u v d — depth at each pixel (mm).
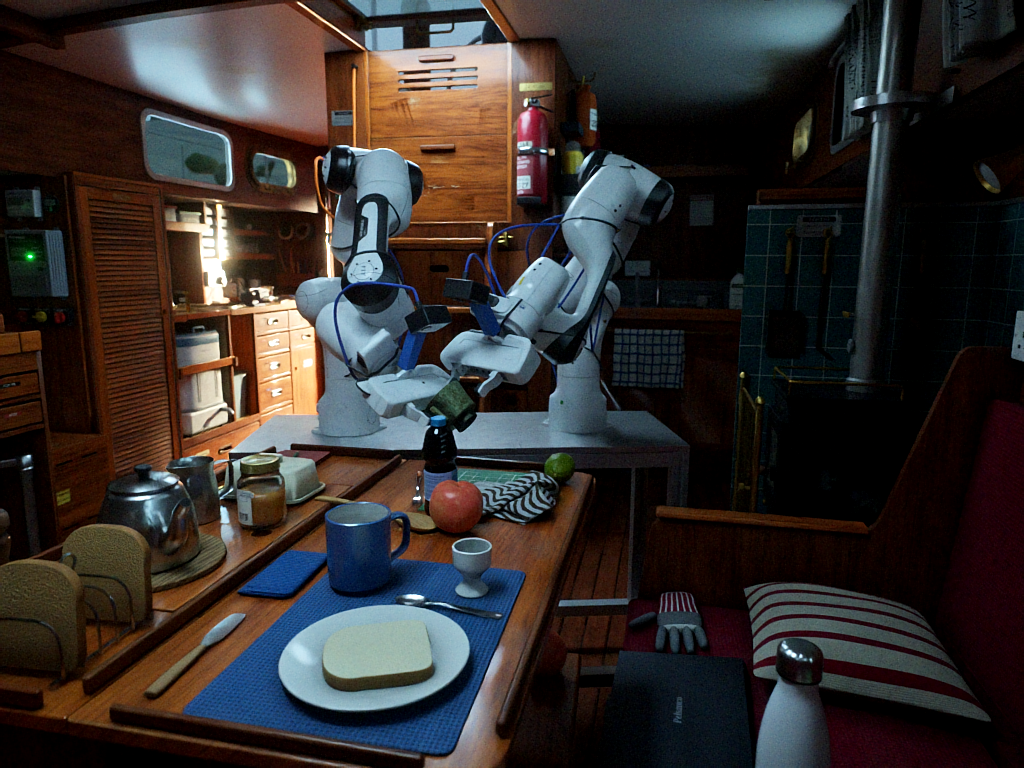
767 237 1705
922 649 1126
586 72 2912
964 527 1294
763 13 2094
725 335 3550
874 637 1142
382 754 570
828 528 1383
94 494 2743
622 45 2520
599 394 1767
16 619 678
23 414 2071
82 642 688
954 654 1271
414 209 2706
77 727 632
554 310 1360
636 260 4096
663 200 1463
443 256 2701
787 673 674
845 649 1119
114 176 2902
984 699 1142
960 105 1428
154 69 2740
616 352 3617
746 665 1216
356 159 1449
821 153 2505
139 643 725
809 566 1415
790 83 2814
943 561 1358
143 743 619
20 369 2055
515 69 2524
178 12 2127
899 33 1396
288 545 1006
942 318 1652
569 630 2195
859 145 1998
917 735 1051
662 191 1462
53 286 2644
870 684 1082
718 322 3547
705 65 2688
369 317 1242
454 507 1030
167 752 615
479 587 862
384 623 754
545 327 1343
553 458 1294
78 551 786
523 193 2477
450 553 992
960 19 1148
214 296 4007
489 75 2559
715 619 1389
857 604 1241
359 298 1187
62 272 2676
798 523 1398
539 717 1128
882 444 1459
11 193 2649
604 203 1376
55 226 2676
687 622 1333
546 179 2491
